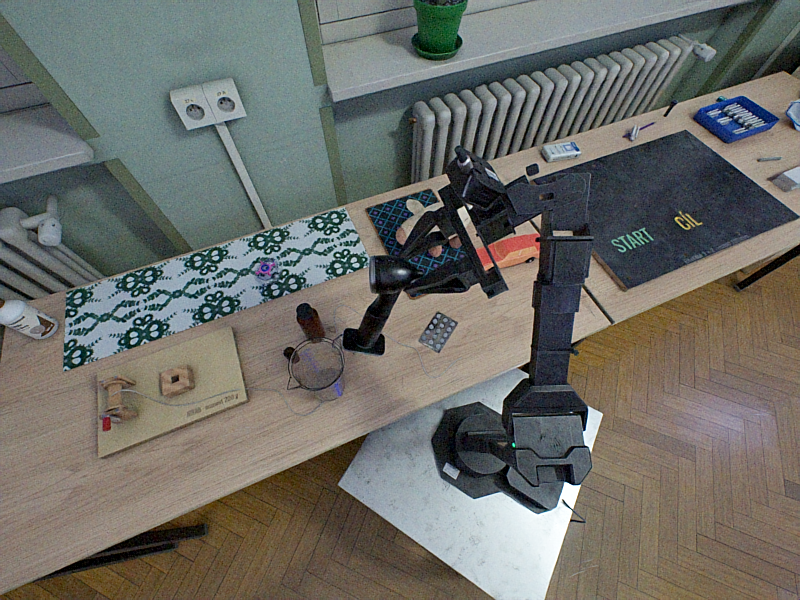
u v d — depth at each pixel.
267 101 0.931
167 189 1.018
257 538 1.218
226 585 1.155
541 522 0.781
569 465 0.440
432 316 0.832
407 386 0.750
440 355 0.785
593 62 1.341
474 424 0.805
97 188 1.075
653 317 1.633
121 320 0.825
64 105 0.771
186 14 0.731
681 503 1.267
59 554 0.608
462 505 0.797
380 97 1.198
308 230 0.957
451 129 1.304
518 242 0.871
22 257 1.034
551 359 0.433
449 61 1.010
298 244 0.934
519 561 0.747
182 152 0.951
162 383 0.714
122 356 0.785
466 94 1.241
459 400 0.913
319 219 0.977
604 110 1.496
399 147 1.400
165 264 0.903
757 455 1.344
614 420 1.408
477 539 0.766
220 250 0.924
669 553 1.195
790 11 1.449
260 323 0.824
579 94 1.368
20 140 0.841
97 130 0.834
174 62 0.788
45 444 0.695
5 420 0.718
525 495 0.770
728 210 0.975
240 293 0.860
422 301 0.852
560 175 0.367
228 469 0.673
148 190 0.998
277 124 0.991
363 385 0.752
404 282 0.428
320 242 0.937
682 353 1.547
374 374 0.763
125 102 0.811
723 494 1.281
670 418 1.412
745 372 1.504
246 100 0.909
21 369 0.770
